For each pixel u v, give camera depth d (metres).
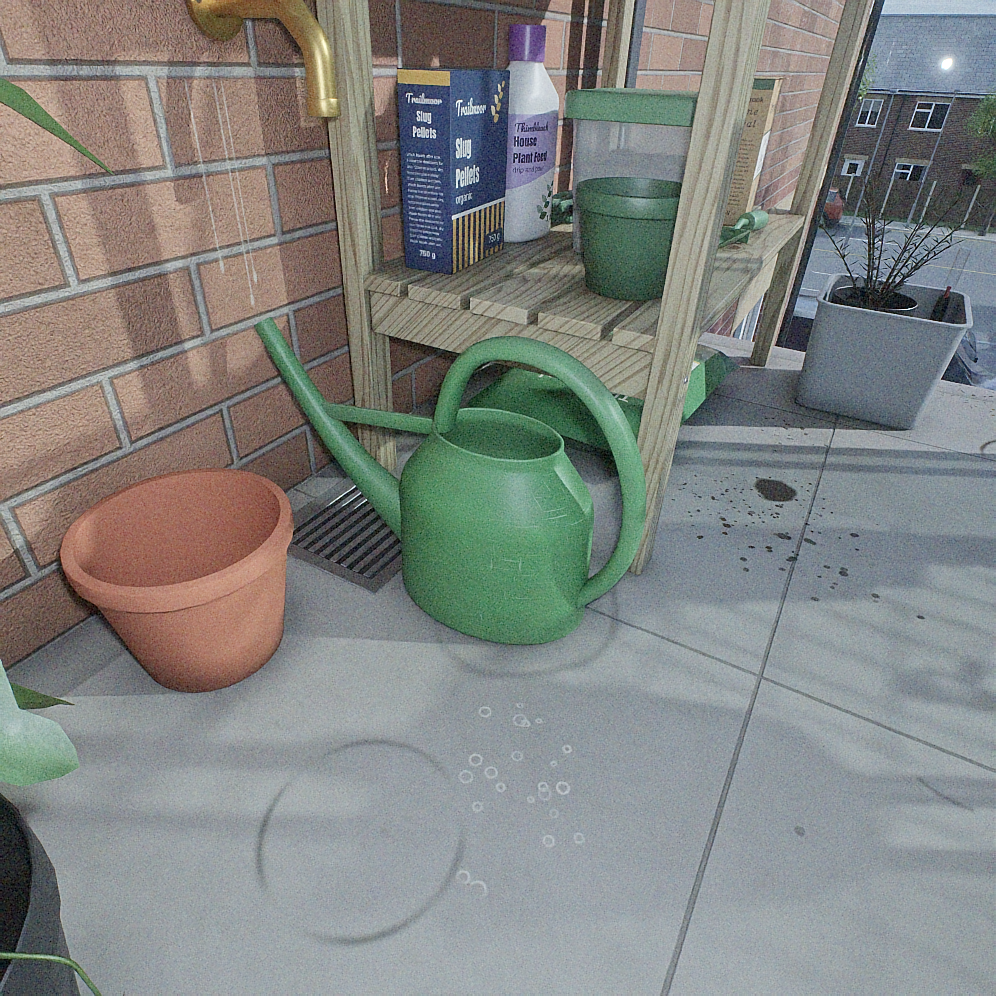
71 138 0.187
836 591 0.701
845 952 0.414
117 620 0.499
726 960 0.408
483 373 1.155
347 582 0.689
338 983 0.392
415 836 0.467
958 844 0.474
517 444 0.643
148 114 0.536
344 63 0.600
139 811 0.476
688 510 0.819
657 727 0.550
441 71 0.616
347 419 0.655
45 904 0.284
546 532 0.550
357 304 0.730
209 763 0.510
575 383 0.501
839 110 1.011
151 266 0.578
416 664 0.599
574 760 0.522
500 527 0.549
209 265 0.628
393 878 0.443
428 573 0.616
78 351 0.545
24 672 0.578
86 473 0.584
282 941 0.410
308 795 0.491
